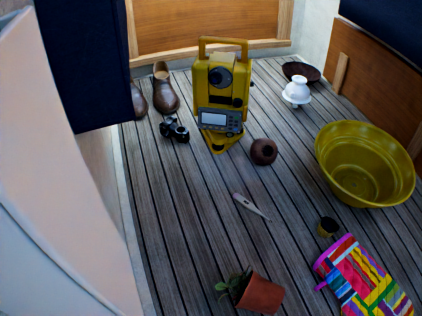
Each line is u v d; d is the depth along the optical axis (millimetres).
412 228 666
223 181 807
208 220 720
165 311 555
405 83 751
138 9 991
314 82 1115
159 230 699
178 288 594
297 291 580
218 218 724
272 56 1359
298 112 1027
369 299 513
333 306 544
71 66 327
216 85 740
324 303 552
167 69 1154
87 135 520
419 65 614
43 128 91
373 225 687
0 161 53
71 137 133
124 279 173
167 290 590
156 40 1118
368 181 790
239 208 744
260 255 649
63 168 108
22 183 64
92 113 389
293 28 1275
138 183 803
